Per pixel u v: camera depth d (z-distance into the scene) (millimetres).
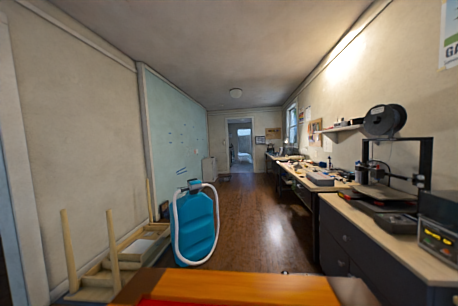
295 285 383
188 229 1228
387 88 1058
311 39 1561
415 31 868
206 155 4288
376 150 1173
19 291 881
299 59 1942
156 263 1263
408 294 471
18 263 864
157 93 2113
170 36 1423
